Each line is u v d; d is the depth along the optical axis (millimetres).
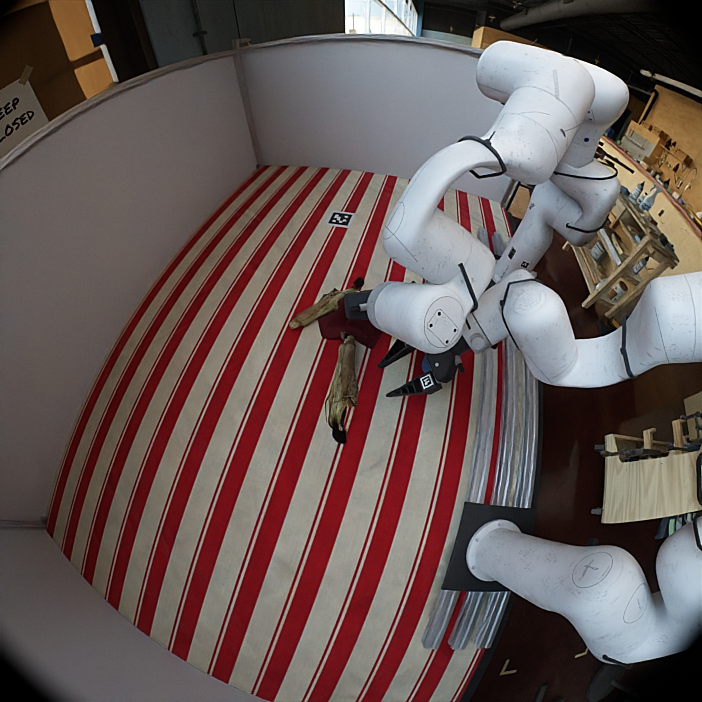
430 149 819
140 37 309
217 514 407
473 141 178
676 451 521
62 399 442
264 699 182
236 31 601
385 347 580
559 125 136
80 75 261
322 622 301
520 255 521
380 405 516
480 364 551
